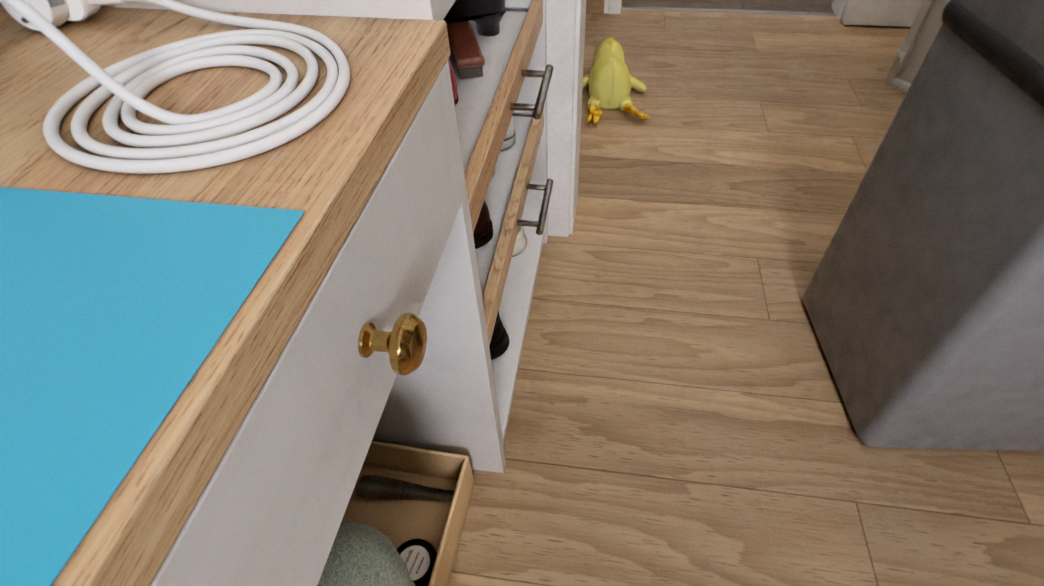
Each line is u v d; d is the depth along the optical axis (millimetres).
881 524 875
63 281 210
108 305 201
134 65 335
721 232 1361
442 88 394
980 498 901
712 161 1572
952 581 817
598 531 875
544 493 918
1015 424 876
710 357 1103
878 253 905
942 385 801
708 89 1864
